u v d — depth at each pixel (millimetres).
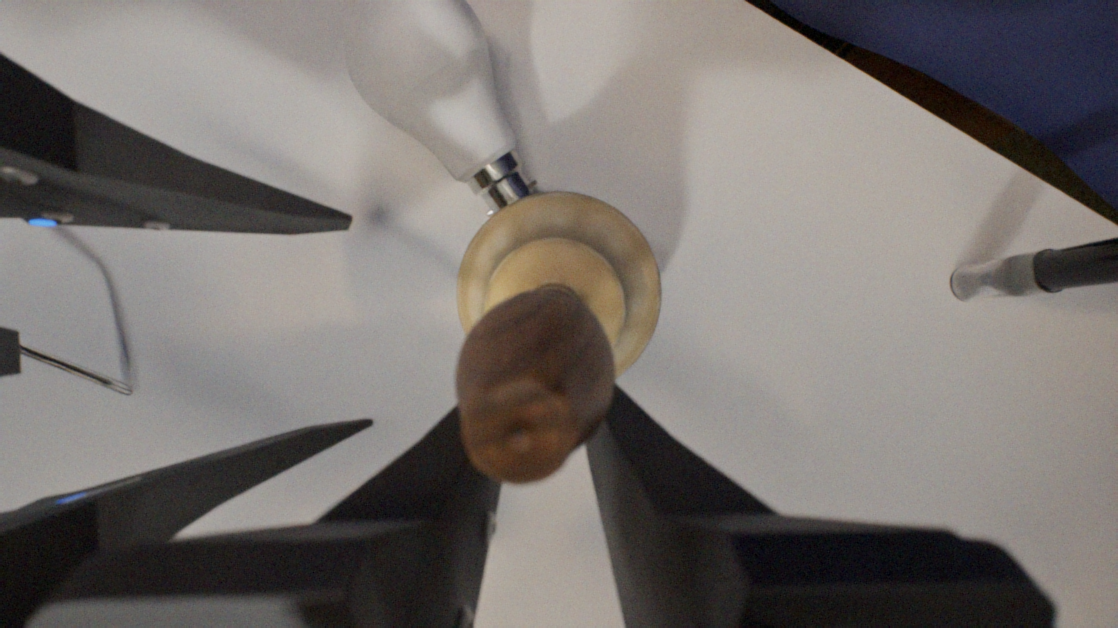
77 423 233
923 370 266
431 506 73
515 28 264
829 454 259
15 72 103
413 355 247
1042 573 263
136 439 235
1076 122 262
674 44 270
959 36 252
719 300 261
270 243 246
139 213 134
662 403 255
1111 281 204
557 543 246
